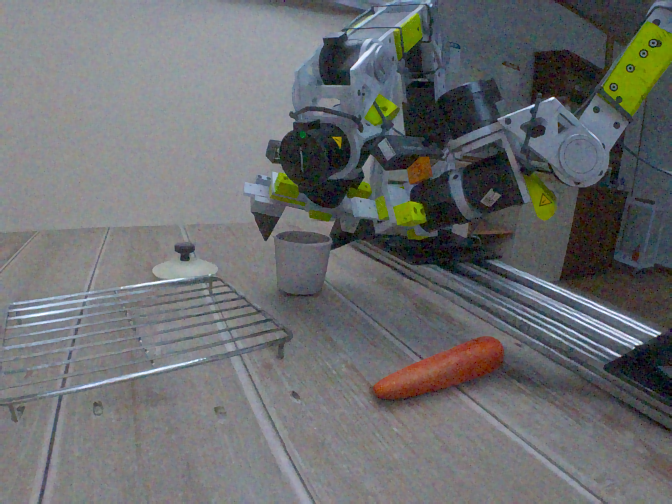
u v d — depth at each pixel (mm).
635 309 2629
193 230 884
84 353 363
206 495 228
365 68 400
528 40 2816
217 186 940
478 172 387
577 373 402
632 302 2784
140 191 863
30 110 694
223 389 344
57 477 211
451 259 696
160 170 870
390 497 242
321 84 444
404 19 459
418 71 589
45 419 260
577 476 253
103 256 656
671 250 3808
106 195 830
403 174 1771
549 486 246
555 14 2869
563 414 333
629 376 331
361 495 243
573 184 336
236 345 423
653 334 443
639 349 366
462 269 686
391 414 332
